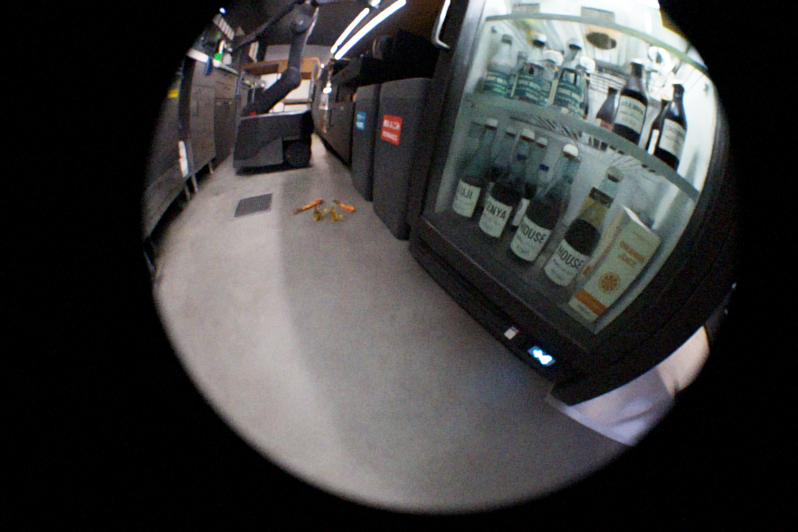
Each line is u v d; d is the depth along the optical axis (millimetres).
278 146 771
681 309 66
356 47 888
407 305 407
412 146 450
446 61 273
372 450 103
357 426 139
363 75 690
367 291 410
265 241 413
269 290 297
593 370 160
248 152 657
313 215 573
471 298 383
